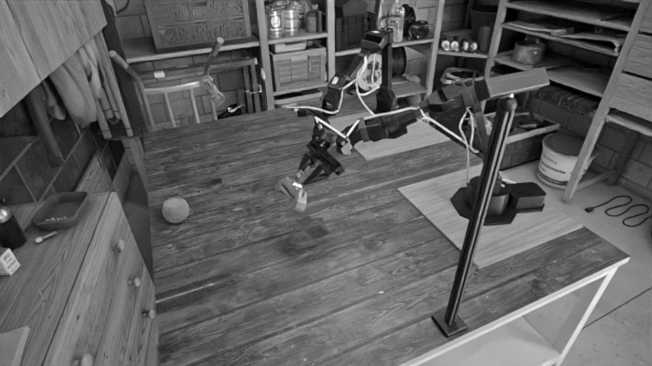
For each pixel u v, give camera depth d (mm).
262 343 868
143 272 1380
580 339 1633
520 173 2733
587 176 2688
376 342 866
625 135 2467
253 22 2650
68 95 1420
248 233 1183
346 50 2506
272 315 931
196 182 1426
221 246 1136
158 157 1588
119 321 1097
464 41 2800
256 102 2432
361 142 1651
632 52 1869
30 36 1030
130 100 1991
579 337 1641
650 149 2367
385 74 1598
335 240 1151
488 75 2736
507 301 954
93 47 1648
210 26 2086
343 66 3129
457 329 877
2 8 918
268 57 2283
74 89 1420
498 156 638
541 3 2439
